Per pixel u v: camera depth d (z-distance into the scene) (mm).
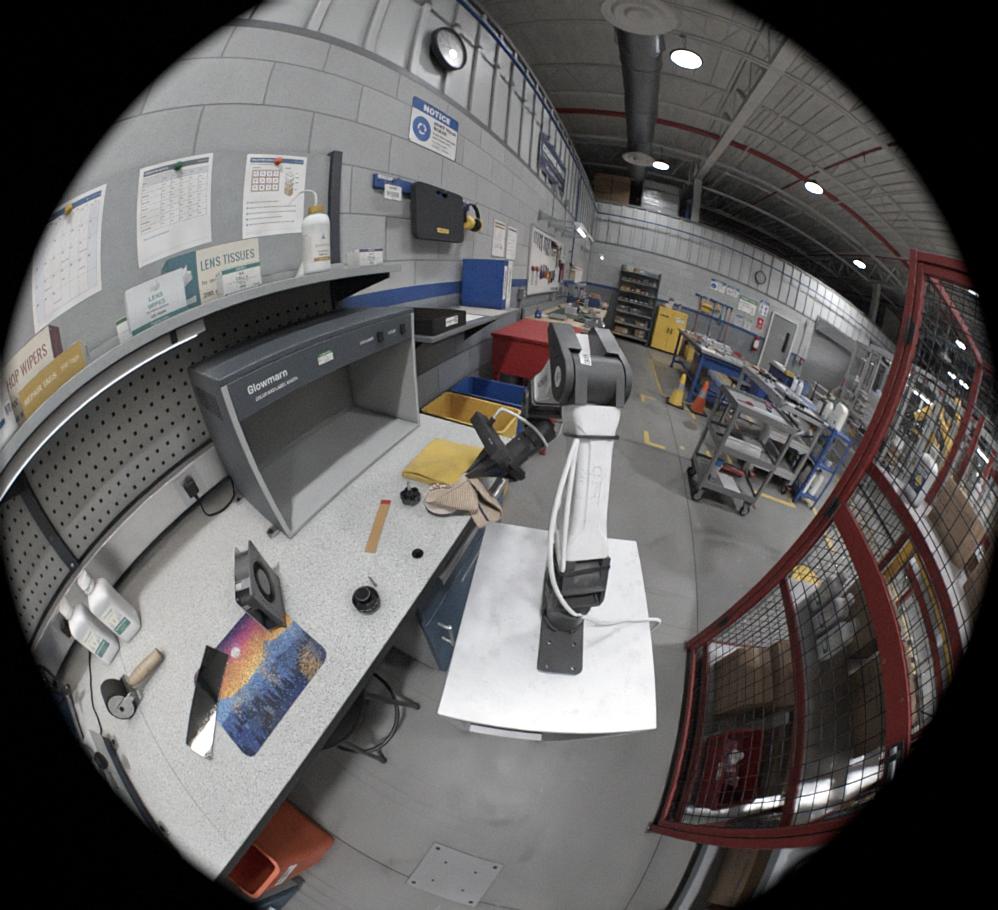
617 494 2069
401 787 595
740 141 2087
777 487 2228
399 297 1181
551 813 533
